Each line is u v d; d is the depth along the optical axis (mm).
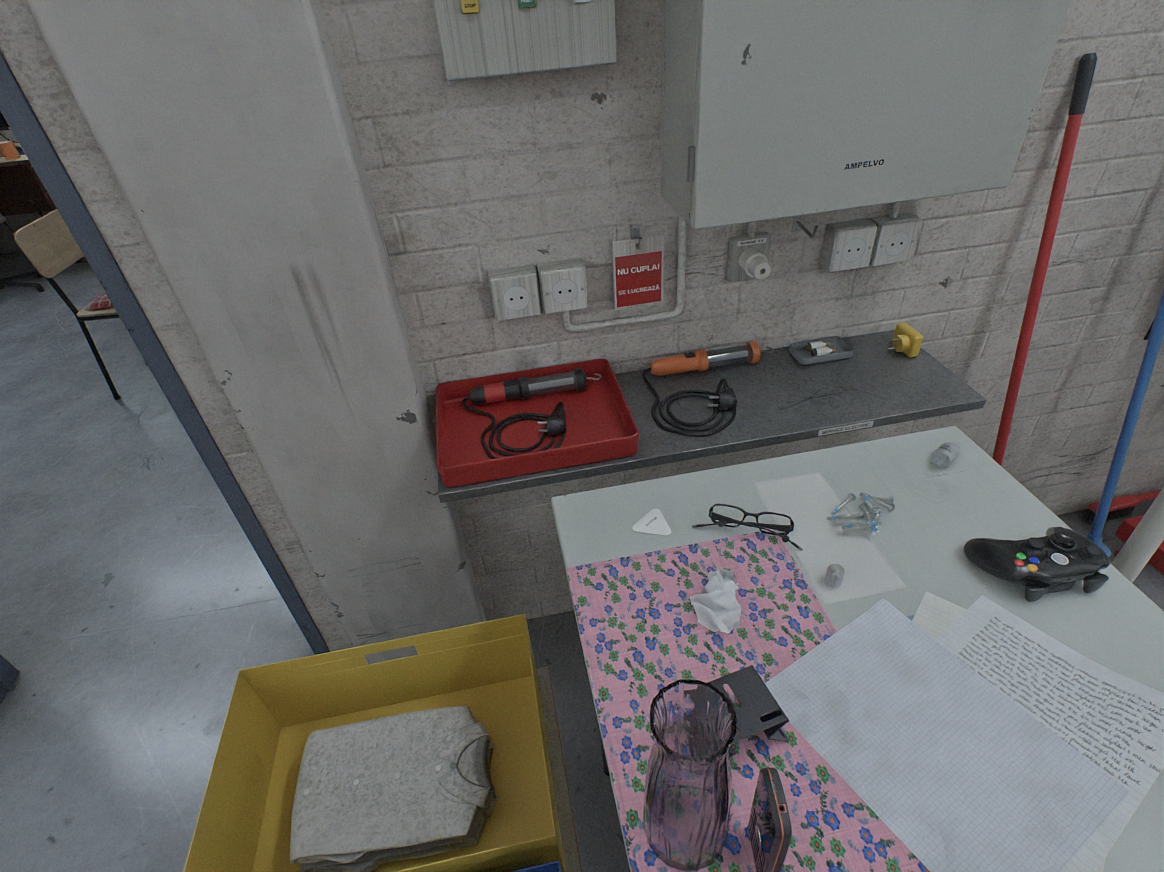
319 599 1637
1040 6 910
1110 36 1142
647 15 990
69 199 990
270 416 1191
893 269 1355
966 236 1339
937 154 1016
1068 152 1207
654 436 1198
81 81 839
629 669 749
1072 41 1135
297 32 850
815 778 639
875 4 869
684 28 910
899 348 1348
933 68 935
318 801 1013
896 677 717
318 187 969
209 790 936
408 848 984
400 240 1128
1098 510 1605
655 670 745
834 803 619
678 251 1224
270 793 1112
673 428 1214
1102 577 773
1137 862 566
